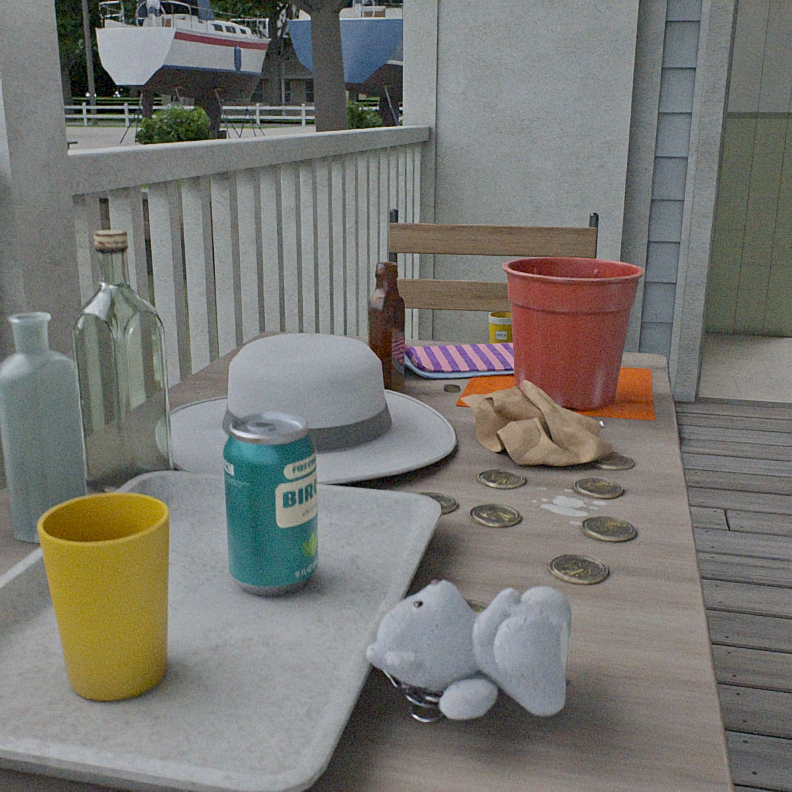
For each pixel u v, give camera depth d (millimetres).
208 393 1179
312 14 12472
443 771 508
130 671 555
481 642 532
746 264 4597
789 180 4449
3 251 1101
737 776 1580
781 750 1645
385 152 2933
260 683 578
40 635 630
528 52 3291
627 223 3473
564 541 779
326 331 2475
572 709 561
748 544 2423
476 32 3312
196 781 456
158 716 546
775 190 4475
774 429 3298
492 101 3364
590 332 1073
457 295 1905
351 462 912
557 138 3348
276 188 2015
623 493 877
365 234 2763
